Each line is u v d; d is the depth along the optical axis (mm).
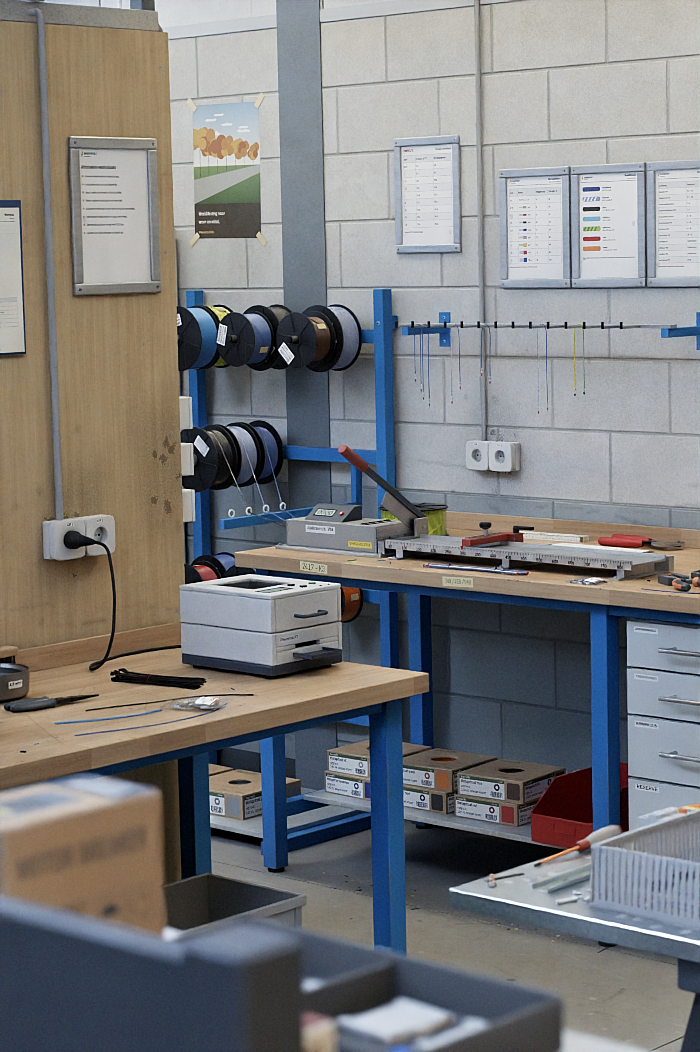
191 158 7621
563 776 6181
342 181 7190
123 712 4559
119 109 5152
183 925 5159
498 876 3195
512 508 6867
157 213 5235
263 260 7448
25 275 4989
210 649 4975
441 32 6873
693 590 5641
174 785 5394
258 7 7356
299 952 1035
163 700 4659
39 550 5062
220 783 7201
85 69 5075
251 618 4883
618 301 6543
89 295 5121
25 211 4979
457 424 6977
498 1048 1198
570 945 5901
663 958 5777
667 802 5725
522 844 6907
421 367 7050
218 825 7005
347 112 7149
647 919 2976
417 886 6478
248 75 7413
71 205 5060
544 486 6781
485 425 6889
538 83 6655
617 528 6581
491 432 6893
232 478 7214
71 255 5078
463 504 6991
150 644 5270
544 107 6649
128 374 5217
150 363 5262
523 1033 1212
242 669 4916
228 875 6638
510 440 6848
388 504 6401
